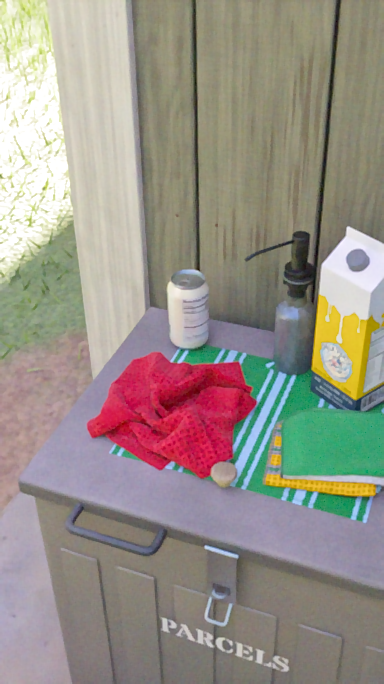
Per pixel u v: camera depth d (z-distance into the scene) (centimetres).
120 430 111.1
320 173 116.0
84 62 117.3
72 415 114.9
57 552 113.1
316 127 112.0
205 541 97.3
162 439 109.0
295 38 106.0
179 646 114.7
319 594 96.6
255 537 96.2
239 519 98.5
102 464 106.7
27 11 492.5
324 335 110.6
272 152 116.7
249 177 120.4
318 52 105.9
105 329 147.1
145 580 108.1
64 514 107.0
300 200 119.4
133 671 124.0
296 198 119.5
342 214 118.2
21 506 170.8
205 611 107.1
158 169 125.5
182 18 110.1
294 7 103.8
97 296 143.1
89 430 111.1
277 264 127.5
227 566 97.8
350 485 100.6
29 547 161.8
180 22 110.6
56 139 347.5
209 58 112.0
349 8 101.3
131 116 119.6
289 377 121.2
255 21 106.7
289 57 107.7
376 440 105.4
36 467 106.4
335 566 92.5
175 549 102.2
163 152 123.4
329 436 106.2
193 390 117.5
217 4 107.2
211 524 97.9
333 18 102.9
